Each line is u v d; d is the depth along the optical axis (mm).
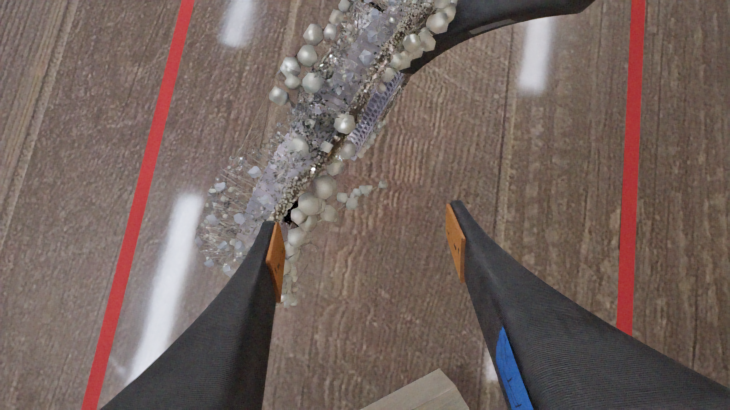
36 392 408
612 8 470
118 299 423
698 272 414
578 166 437
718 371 396
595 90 452
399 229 429
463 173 439
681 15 467
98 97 466
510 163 440
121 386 407
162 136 455
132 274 428
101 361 412
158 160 450
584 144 441
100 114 462
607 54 460
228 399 77
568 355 76
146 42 478
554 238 423
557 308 85
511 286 92
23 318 422
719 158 435
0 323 422
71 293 426
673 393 68
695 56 457
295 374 405
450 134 447
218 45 475
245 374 84
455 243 118
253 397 87
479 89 456
